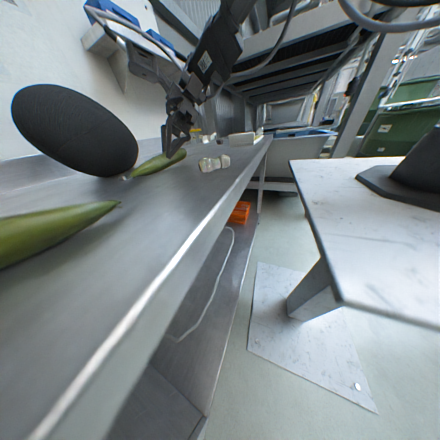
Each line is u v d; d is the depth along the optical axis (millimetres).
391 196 160
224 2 165
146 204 141
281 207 1559
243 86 1402
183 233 91
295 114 3096
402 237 113
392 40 544
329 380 486
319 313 500
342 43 810
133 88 617
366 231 124
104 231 106
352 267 97
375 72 613
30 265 82
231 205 160
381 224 129
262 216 1455
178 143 257
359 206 158
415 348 529
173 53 647
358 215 144
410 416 411
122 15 430
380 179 194
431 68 4374
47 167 364
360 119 734
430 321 67
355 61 4160
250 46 722
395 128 1729
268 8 3331
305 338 593
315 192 201
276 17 2151
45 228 86
